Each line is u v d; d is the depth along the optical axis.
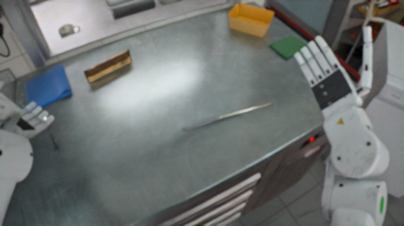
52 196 0.603
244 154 0.691
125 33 1.045
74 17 1.244
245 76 0.888
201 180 0.643
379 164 0.336
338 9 1.802
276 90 0.844
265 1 1.293
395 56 1.041
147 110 0.793
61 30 1.086
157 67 0.921
